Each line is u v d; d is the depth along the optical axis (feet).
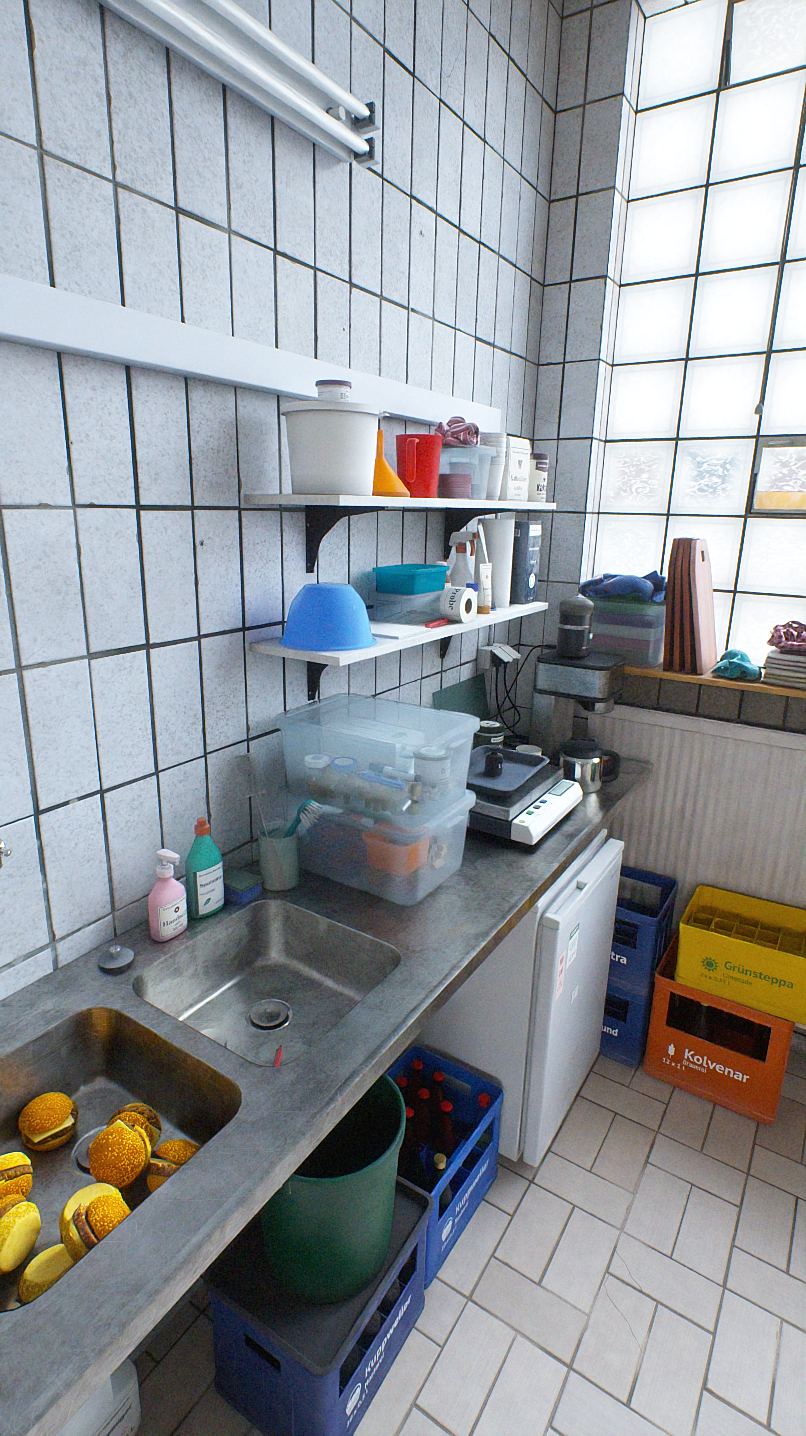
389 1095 5.031
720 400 7.756
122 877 4.545
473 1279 5.758
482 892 5.196
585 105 7.492
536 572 7.540
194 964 4.588
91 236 3.700
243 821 5.405
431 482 5.753
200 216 4.227
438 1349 5.275
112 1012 3.941
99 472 3.955
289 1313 4.588
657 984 7.553
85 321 3.545
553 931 5.926
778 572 7.805
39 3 3.317
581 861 6.783
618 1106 7.455
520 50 6.870
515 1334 5.387
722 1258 5.959
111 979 4.173
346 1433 4.673
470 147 6.436
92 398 3.850
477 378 7.218
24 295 3.286
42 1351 2.347
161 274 4.071
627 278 8.000
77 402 3.784
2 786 3.789
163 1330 5.361
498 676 8.839
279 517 5.187
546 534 8.701
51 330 3.414
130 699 4.373
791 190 6.901
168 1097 3.770
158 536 4.346
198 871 4.695
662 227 7.709
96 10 3.535
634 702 8.059
